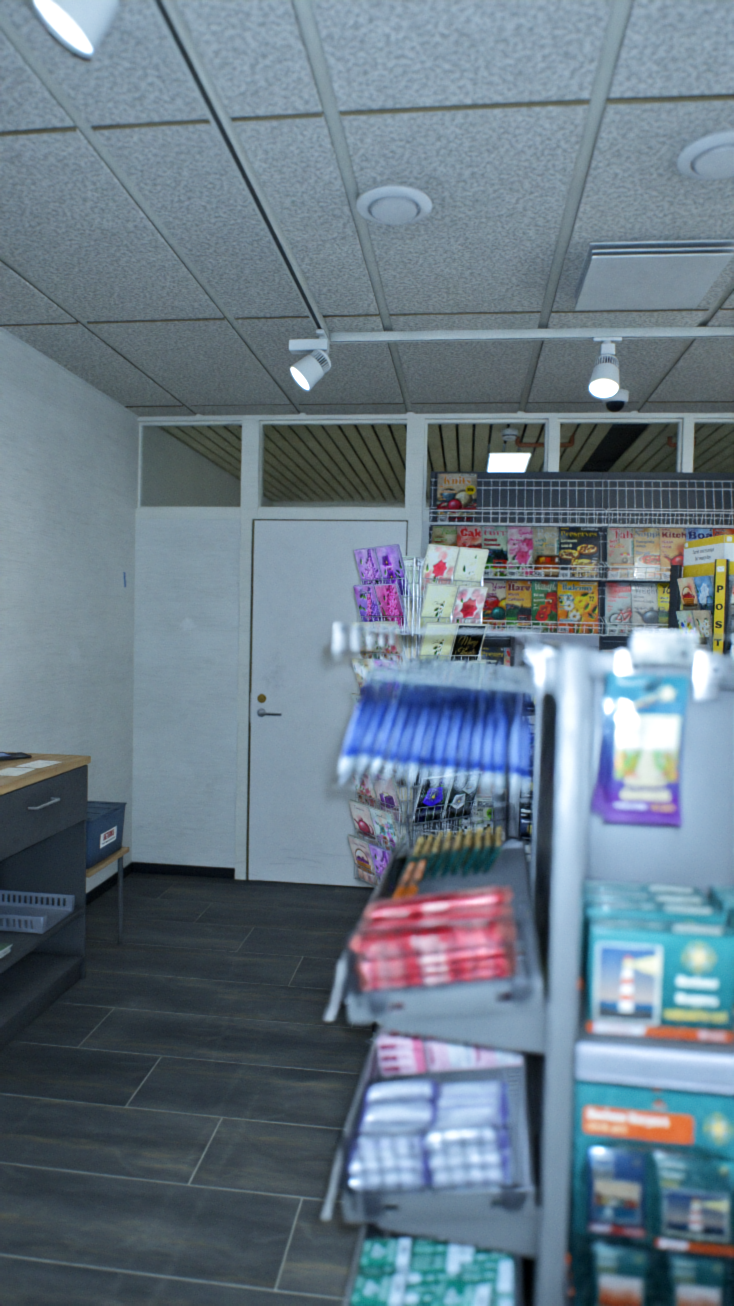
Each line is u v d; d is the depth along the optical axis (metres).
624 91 1.746
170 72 1.718
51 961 3.262
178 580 4.685
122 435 4.489
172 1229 1.955
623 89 1.740
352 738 0.995
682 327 3.093
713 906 1.077
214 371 3.799
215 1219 1.993
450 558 2.806
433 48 1.631
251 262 2.639
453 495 4.384
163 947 3.682
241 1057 2.758
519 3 1.503
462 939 0.978
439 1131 0.971
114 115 1.871
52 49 1.650
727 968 0.967
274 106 1.829
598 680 1.221
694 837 1.207
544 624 4.332
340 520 4.548
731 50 1.608
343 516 4.550
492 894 1.062
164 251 2.572
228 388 4.071
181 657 4.700
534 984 0.951
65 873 3.322
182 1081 2.602
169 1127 2.359
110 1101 2.480
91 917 4.031
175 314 3.104
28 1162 2.183
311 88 1.763
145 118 1.881
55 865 3.326
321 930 3.939
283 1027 2.974
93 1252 1.873
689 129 1.869
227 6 1.526
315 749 4.597
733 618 2.968
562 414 4.392
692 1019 0.975
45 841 3.327
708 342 3.261
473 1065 1.258
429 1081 1.133
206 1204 2.045
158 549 4.692
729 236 2.374
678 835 1.211
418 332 3.212
